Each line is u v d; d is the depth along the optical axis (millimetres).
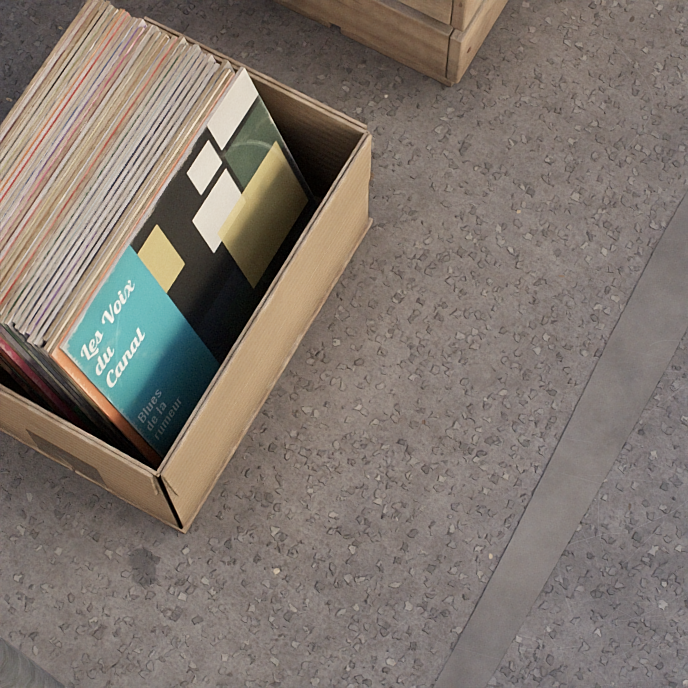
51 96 894
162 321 921
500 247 1057
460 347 1036
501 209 1065
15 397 894
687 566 991
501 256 1055
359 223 1037
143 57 901
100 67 899
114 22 908
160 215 883
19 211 874
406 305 1045
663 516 1001
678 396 1025
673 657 974
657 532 998
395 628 982
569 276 1050
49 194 876
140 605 988
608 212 1063
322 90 1092
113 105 893
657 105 1087
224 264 955
